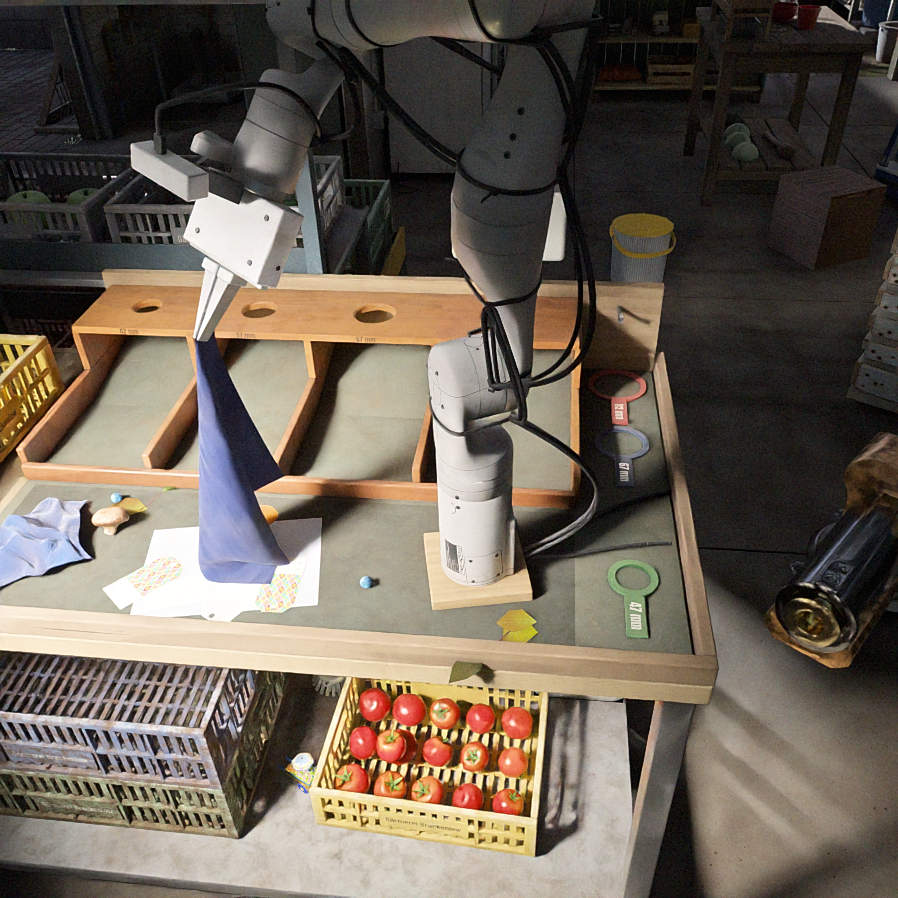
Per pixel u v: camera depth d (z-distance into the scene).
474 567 1.050
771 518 2.493
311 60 4.237
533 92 0.687
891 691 1.998
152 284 1.518
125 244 1.591
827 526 2.371
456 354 0.893
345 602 1.078
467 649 0.979
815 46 3.924
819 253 3.763
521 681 1.002
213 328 0.958
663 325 3.442
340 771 1.547
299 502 1.239
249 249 0.898
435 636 0.996
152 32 6.132
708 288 3.696
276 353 1.527
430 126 4.651
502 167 0.713
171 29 6.686
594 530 1.174
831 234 3.728
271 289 1.494
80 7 5.408
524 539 1.163
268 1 0.833
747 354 3.242
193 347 1.406
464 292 1.457
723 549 2.401
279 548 1.129
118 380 1.502
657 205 4.486
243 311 1.439
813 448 2.758
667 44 6.355
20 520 1.148
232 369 1.505
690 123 4.994
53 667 1.637
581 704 1.742
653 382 1.475
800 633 1.769
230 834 1.512
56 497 1.263
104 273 1.516
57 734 1.392
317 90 0.862
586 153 5.201
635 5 6.223
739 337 3.348
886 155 4.316
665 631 1.027
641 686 0.982
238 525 1.061
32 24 7.990
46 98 5.718
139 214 1.601
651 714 1.965
